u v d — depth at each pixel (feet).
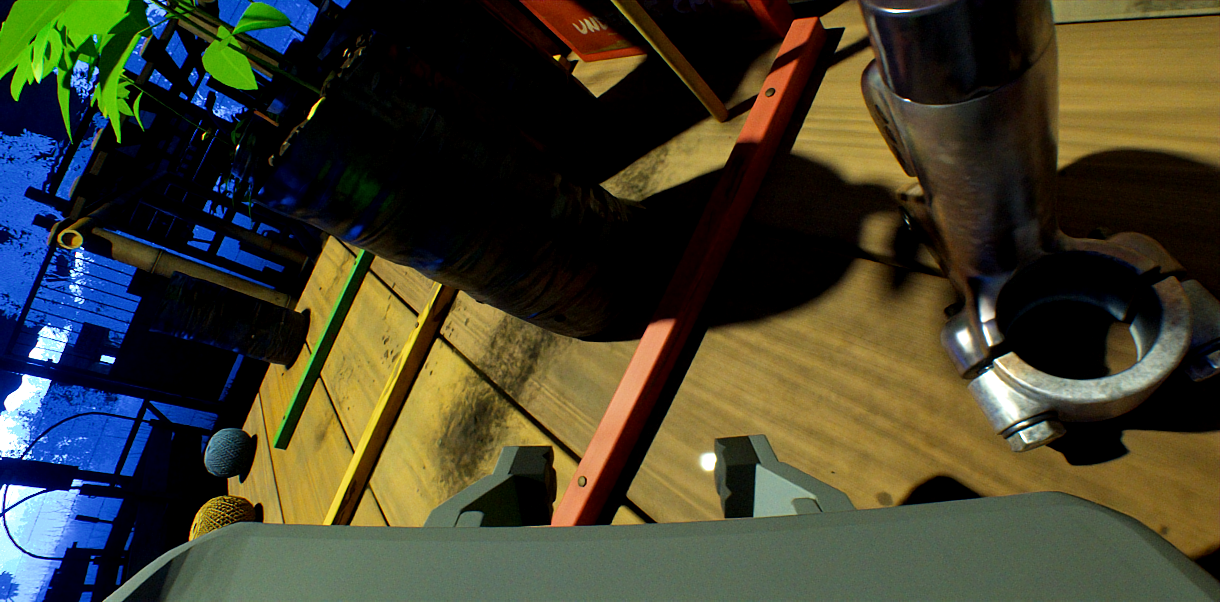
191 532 1.805
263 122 1.975
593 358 0.947
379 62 0.550
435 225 0.655
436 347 1.371
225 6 32.914
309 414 1.905
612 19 1.103
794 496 0.383
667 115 1.054
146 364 14.029
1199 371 0.352
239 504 1.865
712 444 0.721
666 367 0.798
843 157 0.737
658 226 0.954
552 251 0.754
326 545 0.306
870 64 0.400
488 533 0.317
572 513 0.781
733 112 0.926
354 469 1.354
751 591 0.256
